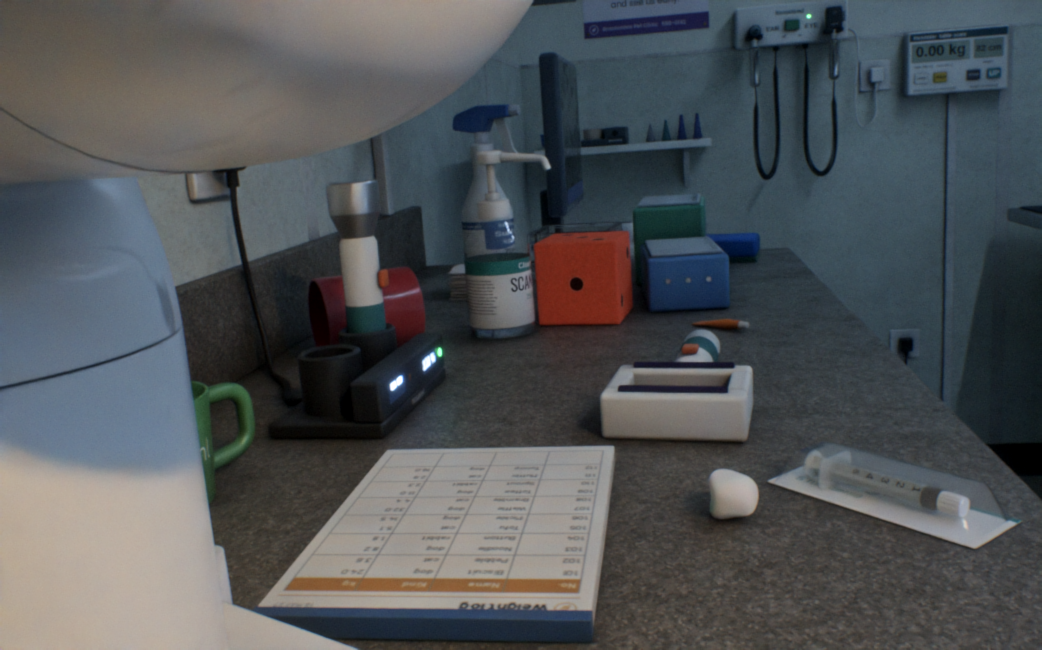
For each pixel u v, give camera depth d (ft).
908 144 8.696
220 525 1.732
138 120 0.317
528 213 9.287
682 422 1.985
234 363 2.792
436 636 1.275
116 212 0.560
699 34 8.792
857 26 8.564
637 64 8.931
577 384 2.505
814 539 1.498
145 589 0.535
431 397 2.483
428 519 1.603
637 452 1.953
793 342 2.787
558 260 3.218
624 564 1.461
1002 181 8.629
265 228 3.188
